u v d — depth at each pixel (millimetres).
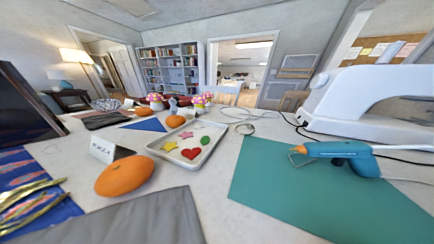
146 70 3110
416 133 248
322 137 317
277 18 1737
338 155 169
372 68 244
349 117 303
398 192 160
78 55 1839
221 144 266
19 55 1579
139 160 159
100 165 191
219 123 350
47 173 172
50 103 1440
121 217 121
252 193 151
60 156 209
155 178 170
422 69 219
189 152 225
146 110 423
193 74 2627
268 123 409
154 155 220
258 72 8707
